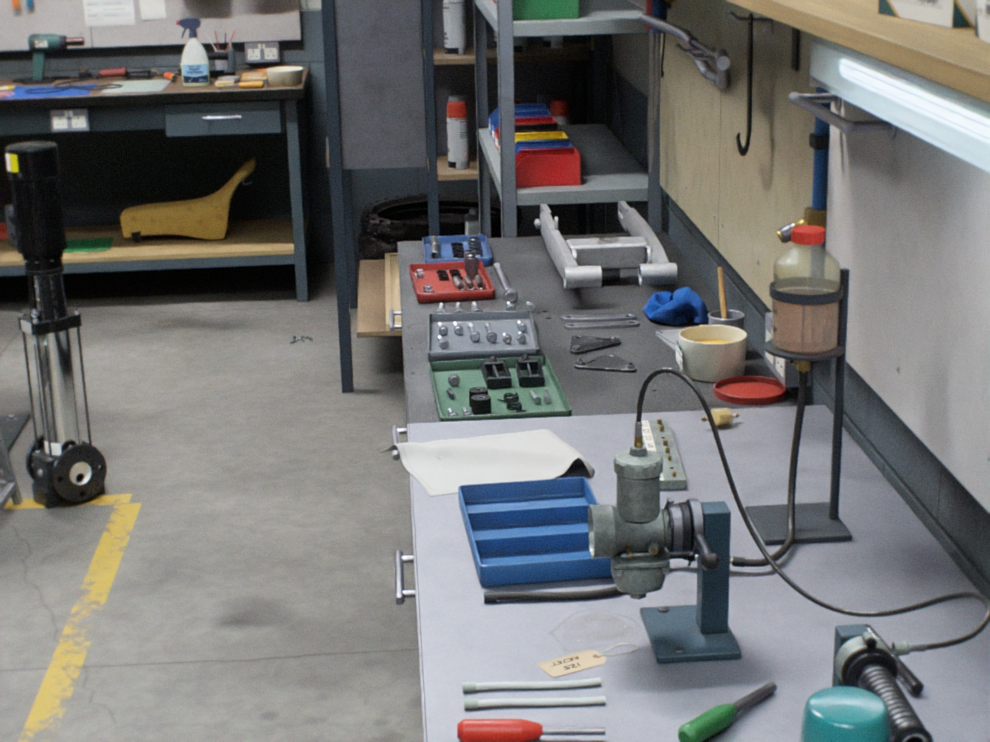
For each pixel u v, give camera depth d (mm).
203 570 4089
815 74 1838
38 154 4235
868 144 2111
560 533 1950
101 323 6359
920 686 1595
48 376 4432
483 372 2754
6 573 4096
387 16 5099
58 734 3320
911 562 1900
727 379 2715
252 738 3290
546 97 5044
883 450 2222
